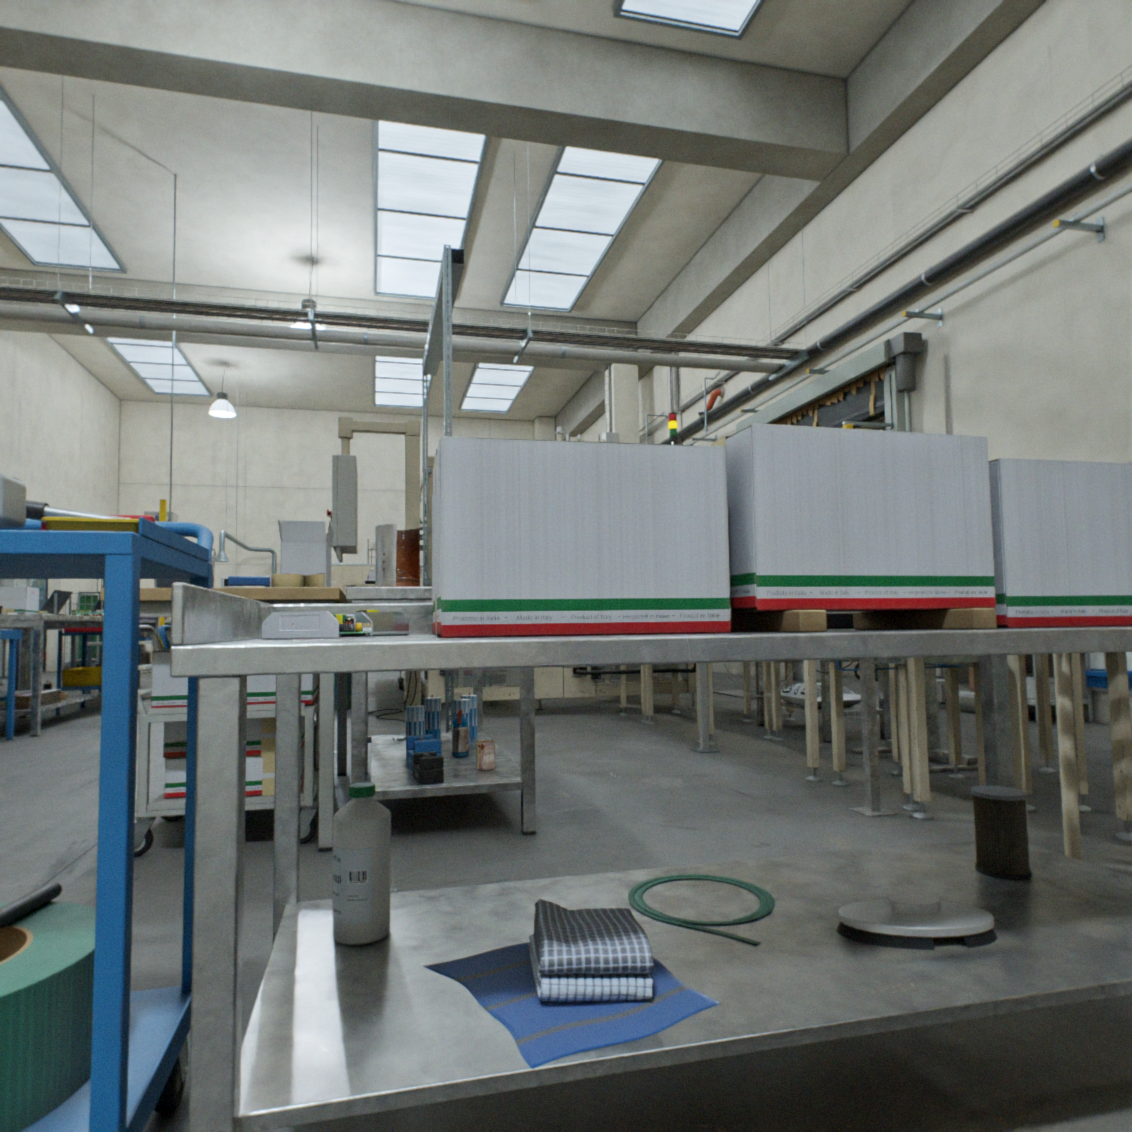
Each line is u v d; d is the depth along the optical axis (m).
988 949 1.103
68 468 14.468
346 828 1.155
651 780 3.496
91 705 7.526
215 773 0.740
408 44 6.468
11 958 0.910
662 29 6.819
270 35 6.203
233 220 9.878
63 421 14.238
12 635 5.118
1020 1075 1.205
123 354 14.565
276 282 11.646
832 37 6.947
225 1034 0.727
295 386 16.623
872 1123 1.093
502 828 2.703
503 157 8.627
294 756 1.339
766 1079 1.200
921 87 6.521
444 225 10.046
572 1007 0.949
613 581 1.016
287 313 7.301
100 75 6.250
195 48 6.059
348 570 15.809
